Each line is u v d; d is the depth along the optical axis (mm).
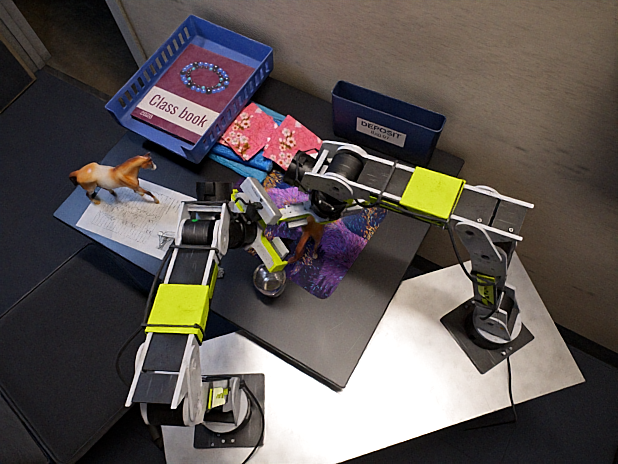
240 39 1187
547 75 856
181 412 593
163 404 595
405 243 1058
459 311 1038
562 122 922
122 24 1469
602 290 1310
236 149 1120
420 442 1558
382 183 703
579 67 812
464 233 669
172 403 548
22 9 2530
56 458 1171
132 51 1577
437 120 1038
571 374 987
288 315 1001
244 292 1027
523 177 1104
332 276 1032
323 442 953
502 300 894
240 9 1143
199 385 623
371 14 949
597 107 856
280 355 1030
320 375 948
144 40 1502
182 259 686
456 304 1061
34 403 1213
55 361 1259
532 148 1017
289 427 968
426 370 1003
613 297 1310
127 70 2315
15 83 2214
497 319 880
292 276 1036
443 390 985
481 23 840
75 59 2360
